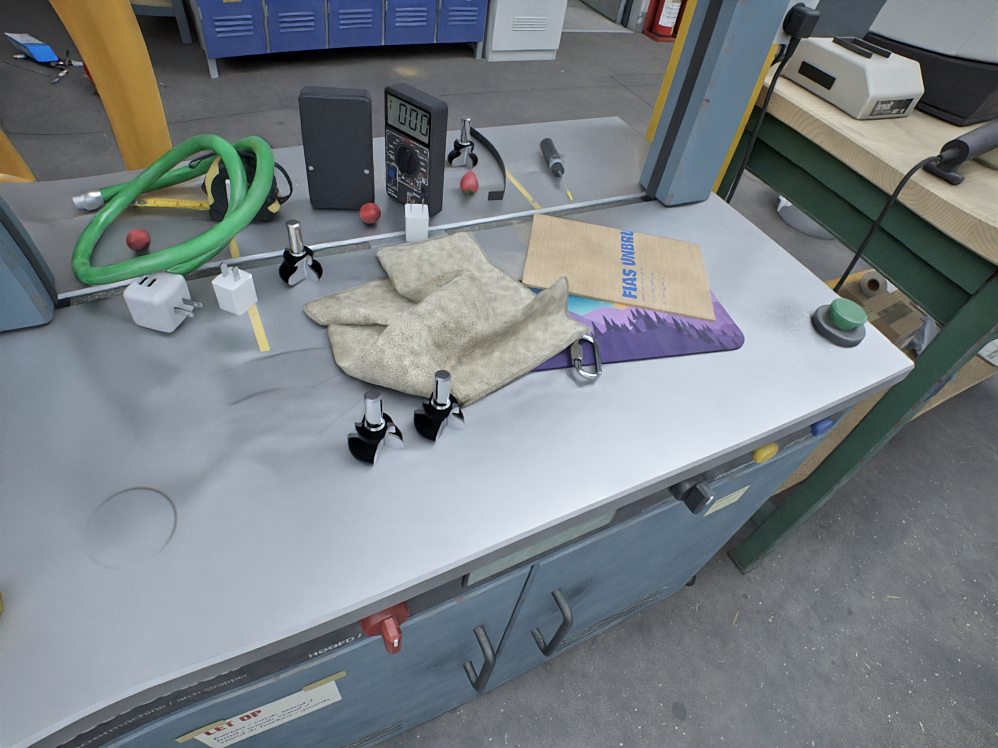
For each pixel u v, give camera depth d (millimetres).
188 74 2675
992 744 1112
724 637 1179
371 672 551
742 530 1363
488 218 678
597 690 1079
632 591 879
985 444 1680
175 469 403
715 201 782
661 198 748
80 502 374
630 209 736
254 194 501
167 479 397
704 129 671
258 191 504
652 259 655
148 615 333
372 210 611
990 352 1671
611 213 723
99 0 690
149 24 3062
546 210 710
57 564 344
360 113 566
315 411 454
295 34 2683
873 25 947
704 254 687
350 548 382
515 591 573
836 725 1077
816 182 937
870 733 1077
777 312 628
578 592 709
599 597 794
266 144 544
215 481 401
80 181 624
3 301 440
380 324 502
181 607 340
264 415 445
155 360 466
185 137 2252
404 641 524
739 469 629
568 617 629
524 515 416
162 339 482
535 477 440
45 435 404
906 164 741
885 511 1455
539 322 544
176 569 355
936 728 1106
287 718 544
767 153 1007
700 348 564
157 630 328
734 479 655
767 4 573
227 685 411
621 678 1099
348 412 457
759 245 720
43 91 2360
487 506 417
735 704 1087
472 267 590
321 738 677
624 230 693
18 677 305
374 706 666
